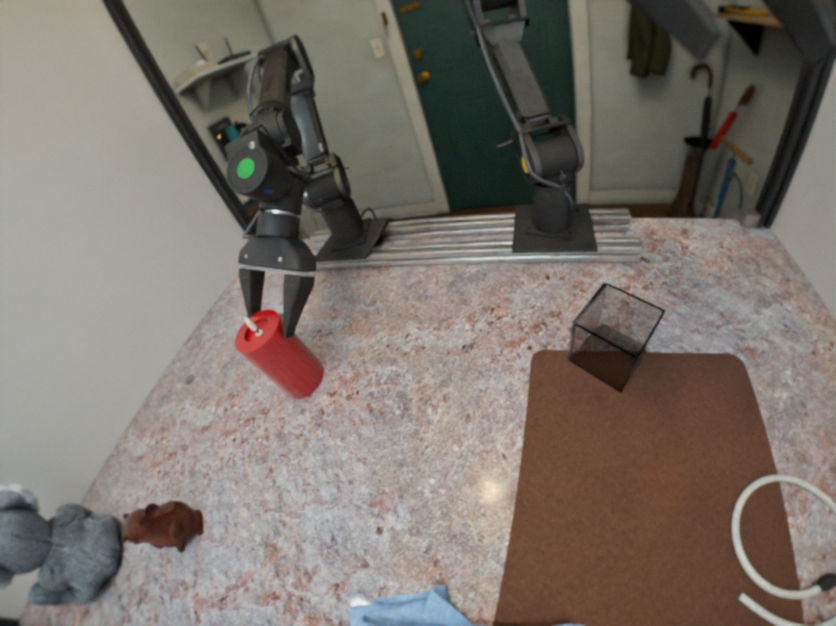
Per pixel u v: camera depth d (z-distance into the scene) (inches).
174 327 24.75
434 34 56.18
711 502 8.37
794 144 11.70
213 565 11.53
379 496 12.71
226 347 23.28
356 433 15.27
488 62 14.93
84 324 17.42
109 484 16.25
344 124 77.40
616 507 9.62
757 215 15.66
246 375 20.38
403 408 15.61
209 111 50.68
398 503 12.30
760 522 7.15
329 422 16.12
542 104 15.82
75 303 16.81
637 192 69.03
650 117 55.85
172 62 41.58
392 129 75.76
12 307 12.81
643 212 67.76
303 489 13.70
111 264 19.35
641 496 9.55
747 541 6.97
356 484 13.35
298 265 14.40
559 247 18.49
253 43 57.57
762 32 30.09
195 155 25.33
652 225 19.44
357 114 74.51
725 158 49.63
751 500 7.76
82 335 17.25
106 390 18.70
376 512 12.22
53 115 13.88
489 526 10.73
